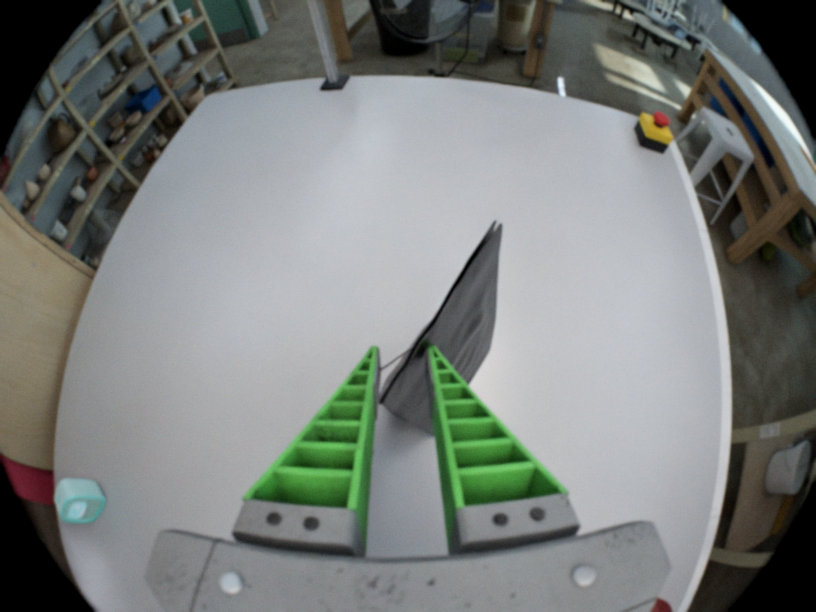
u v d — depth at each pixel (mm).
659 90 2036
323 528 75
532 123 594
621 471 360
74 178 1370
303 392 430
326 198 546
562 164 549
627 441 374
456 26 1364
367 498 109
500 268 478
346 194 546
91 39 849
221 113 698
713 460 341
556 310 449
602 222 498
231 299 489
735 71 1057
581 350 426
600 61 2178
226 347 460
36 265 394
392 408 191
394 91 656
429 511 366
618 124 595
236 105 703
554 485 87
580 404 399
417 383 211
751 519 686
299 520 76
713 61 1153
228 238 534
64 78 831
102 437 410
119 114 1495
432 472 384
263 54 2506
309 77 2187
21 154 626
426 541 351
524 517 77
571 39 2345
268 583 52
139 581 308
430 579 56
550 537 74
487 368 427
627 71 2132
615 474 360
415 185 543
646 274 460
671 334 421
